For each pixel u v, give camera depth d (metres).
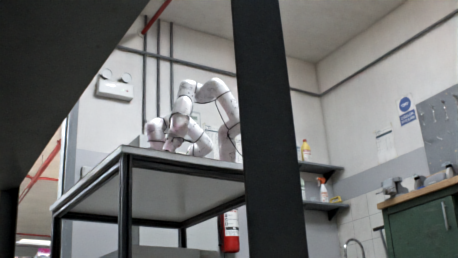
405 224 3.052
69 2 0.513
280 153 0.269
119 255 1.523
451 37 3.726
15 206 1.128
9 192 1.136
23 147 0.885
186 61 4.234
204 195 2.172
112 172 1.709
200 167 1.780
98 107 3.694
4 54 0.596
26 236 12.689
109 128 3.679
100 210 2.336
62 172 3.410
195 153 2.485
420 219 2.960
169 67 4.169
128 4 0.524
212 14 4.261
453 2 3.746
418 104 3.885
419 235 2.944
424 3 4.006
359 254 4.201
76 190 2.012
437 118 3.704
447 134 3.602
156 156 1.687
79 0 0.511
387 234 3.159
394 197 3.138
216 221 3.606
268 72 0.287
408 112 4.000
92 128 3.607
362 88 4.507
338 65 4.839
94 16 0.539
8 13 0.521
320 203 4.216
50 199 9.417
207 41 4.495
